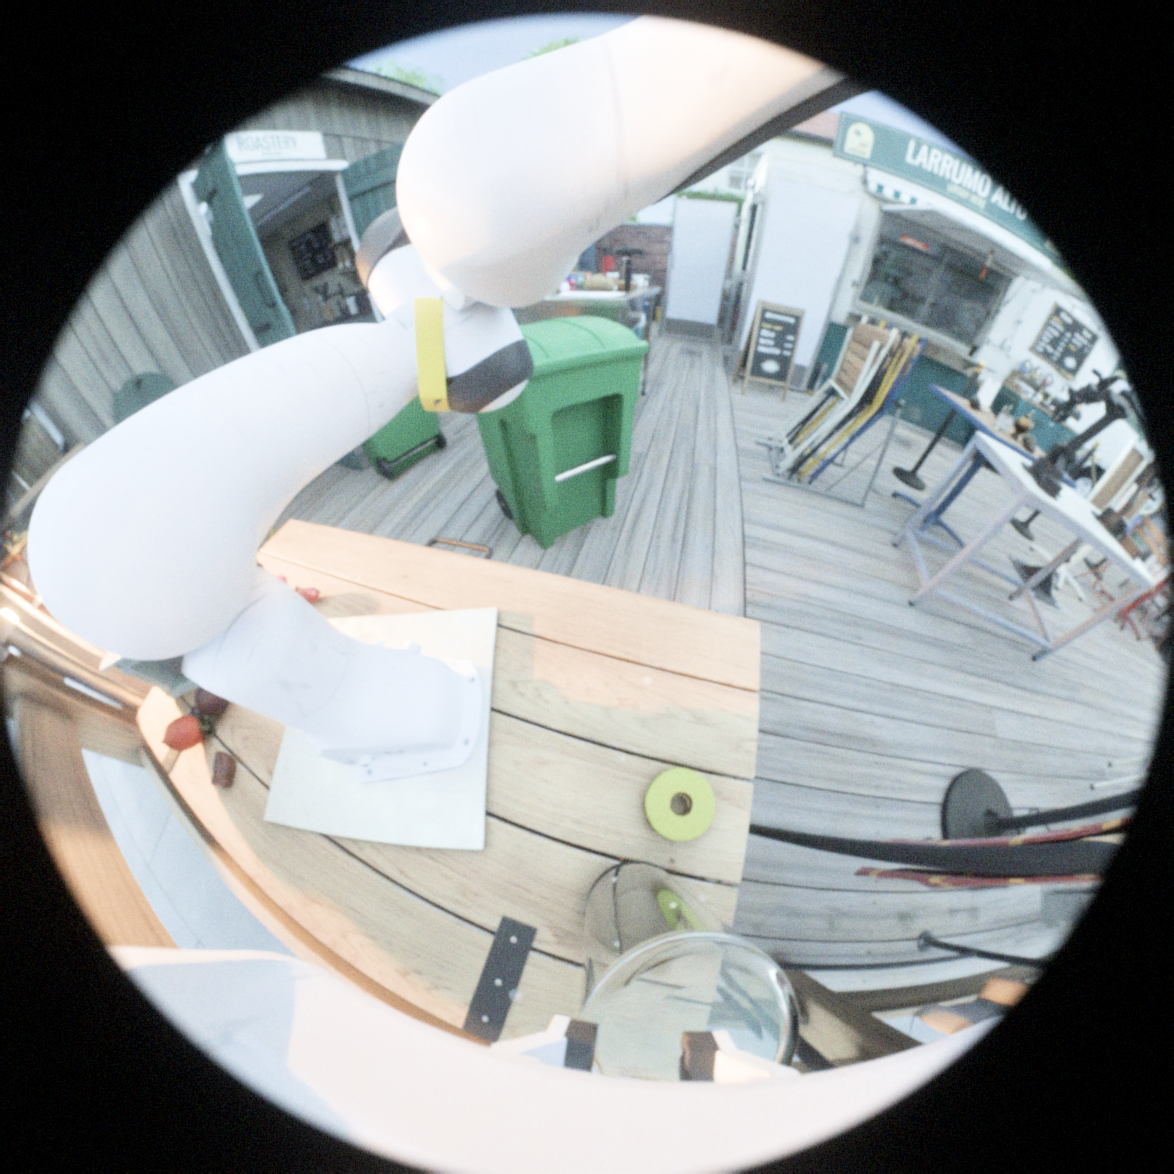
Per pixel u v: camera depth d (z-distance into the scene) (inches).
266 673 7.20
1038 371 52.13
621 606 18.74
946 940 17.09
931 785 28.57
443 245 4.06
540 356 28.81
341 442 8.38
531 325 33.38
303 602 8.95
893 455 80.21
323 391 6.93
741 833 11.58
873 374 42.49
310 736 10.22
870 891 23.81
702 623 17.91
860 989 16.88
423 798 12.41
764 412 91.62
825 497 63.62
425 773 12.96
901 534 51.79
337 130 30.84
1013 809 23.45
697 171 2.66
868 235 56.84
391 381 9.10
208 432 4.02
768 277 79.95
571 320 33.84
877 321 76.04
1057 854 2.89
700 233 109.91
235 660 6.59
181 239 21.41
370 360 8.10
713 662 16.47
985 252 36.72
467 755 13.32
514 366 10.21
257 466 5.29
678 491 63.63
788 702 37.51
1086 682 30.77
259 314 41.95
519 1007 7.78
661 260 169.75
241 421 4.87
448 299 7.85
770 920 23.39
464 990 8.07
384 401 9.28
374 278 7.35
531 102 1.99
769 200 59.43
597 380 33.95
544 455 37.43
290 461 6.53
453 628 17.66
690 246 116.83
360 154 40.87
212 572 3.75
